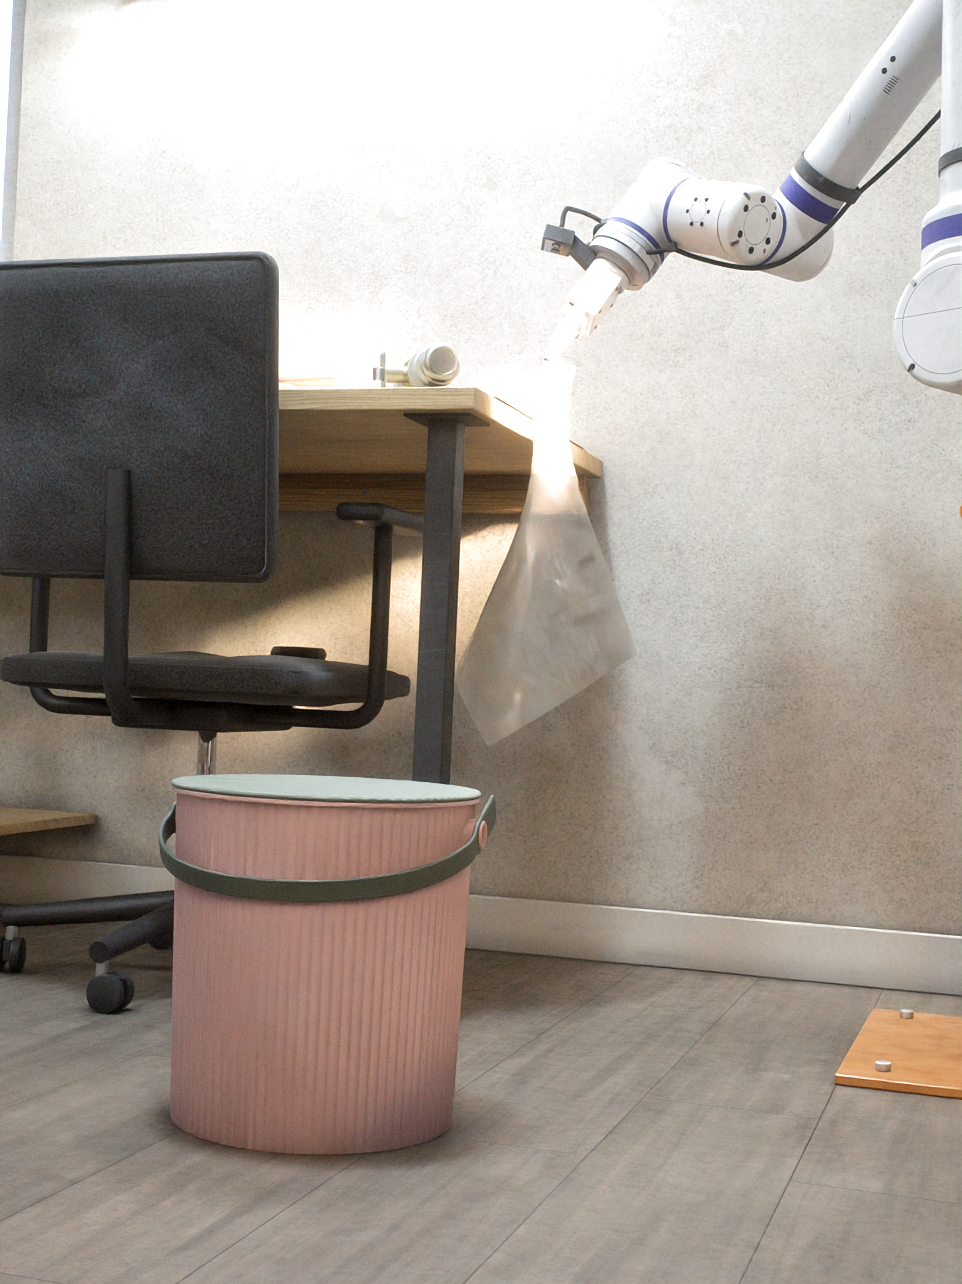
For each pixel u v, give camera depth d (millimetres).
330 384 2898
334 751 2946
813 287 2718
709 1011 2383
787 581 2714
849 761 2673
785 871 2698
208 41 3074
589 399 2827
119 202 3119
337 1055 1588
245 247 3035
